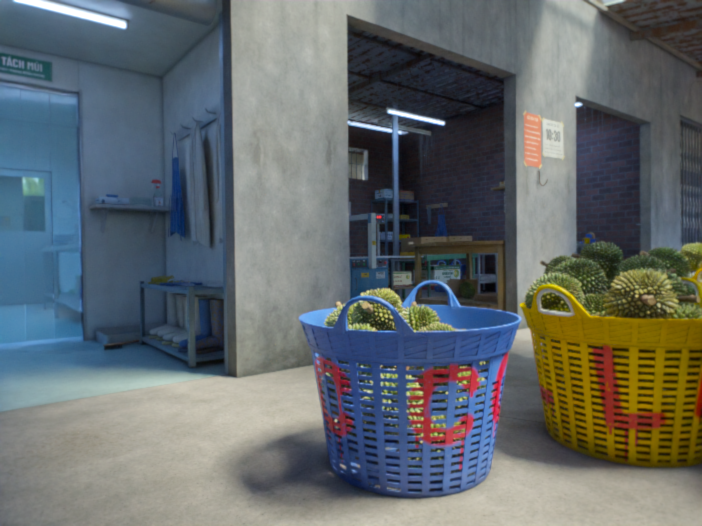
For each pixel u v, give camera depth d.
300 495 1.408
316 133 3.100
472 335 1.314
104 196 4.206
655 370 1.507
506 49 4.287
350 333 1.339
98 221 4.178
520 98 4.414
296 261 3.014
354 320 1.601
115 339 3.842
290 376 2.804
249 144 2.824
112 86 4.241
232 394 2.453
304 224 3.048
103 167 4.201
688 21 5.246
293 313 3.003
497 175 8.693
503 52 4.261
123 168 4.296
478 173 9.016
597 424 1.655
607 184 7.202
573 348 1.635
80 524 1.270
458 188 9.389
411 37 3.605
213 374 2.871
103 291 4.203
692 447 1.548
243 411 2.180
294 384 2.628
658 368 1.504
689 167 6.915
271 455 1.694
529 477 1.502
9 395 2.484
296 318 3.016
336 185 3.194
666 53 6.333
